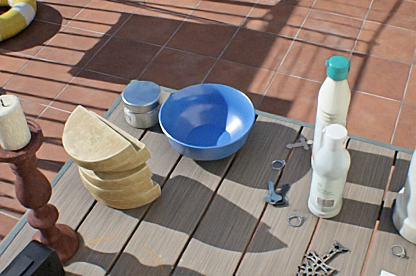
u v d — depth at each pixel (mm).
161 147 1023
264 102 2204
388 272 821
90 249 875
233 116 1040
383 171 959
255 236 879
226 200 932
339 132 800
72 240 875
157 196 937
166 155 1009
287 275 828
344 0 2696
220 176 969
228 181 960
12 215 1869
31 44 2557
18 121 691
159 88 1050
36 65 2442
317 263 838
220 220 904
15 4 2616
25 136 711
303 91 2240
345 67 831
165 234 890
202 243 875
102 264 855
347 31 2514
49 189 788
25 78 2383
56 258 803
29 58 2482
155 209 925
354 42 2454
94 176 875
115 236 891
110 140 836
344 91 857
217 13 2656
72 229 893
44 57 2480
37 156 2056
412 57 2366
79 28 2627
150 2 2752
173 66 2388
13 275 759
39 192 772
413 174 796
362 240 863
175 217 912
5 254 874
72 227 907
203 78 2323
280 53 2418
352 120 2113
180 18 2640
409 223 835
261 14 2634
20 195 771
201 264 848
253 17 2619
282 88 2258
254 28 2557
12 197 1924
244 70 2348
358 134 2060
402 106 2155
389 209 902
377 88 2234
